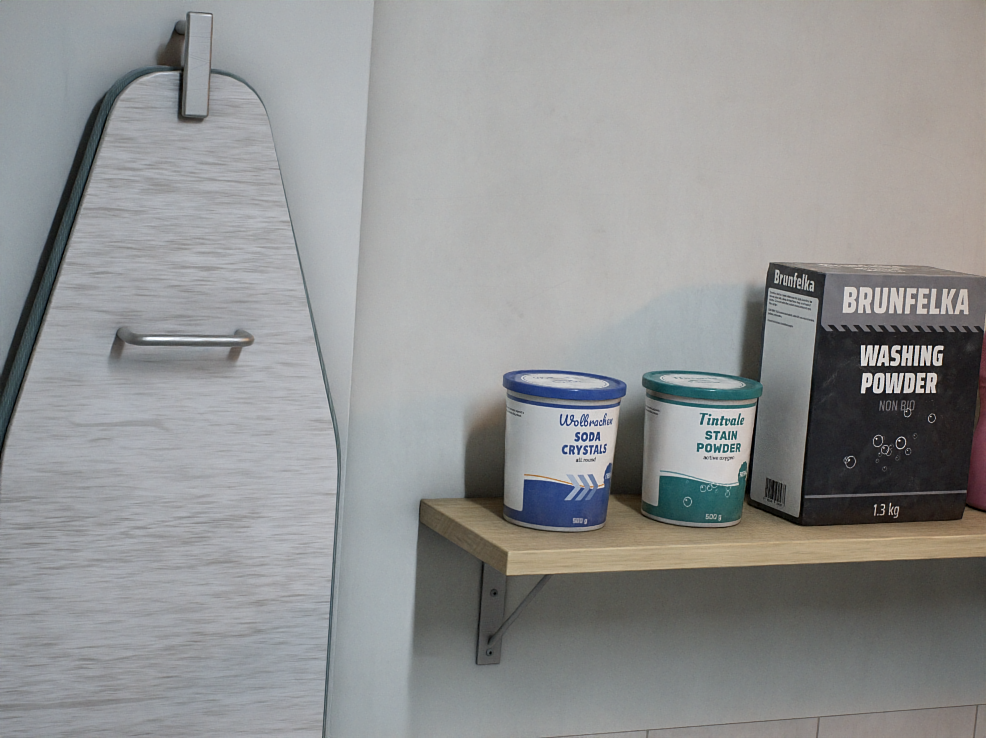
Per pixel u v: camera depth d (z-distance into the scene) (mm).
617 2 1875
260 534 1752
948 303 1901
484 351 1879
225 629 1753
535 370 1847
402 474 1866
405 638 1894
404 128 1812
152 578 1719
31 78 1657
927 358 1900
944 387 1914
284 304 1726
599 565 1734
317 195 1771
